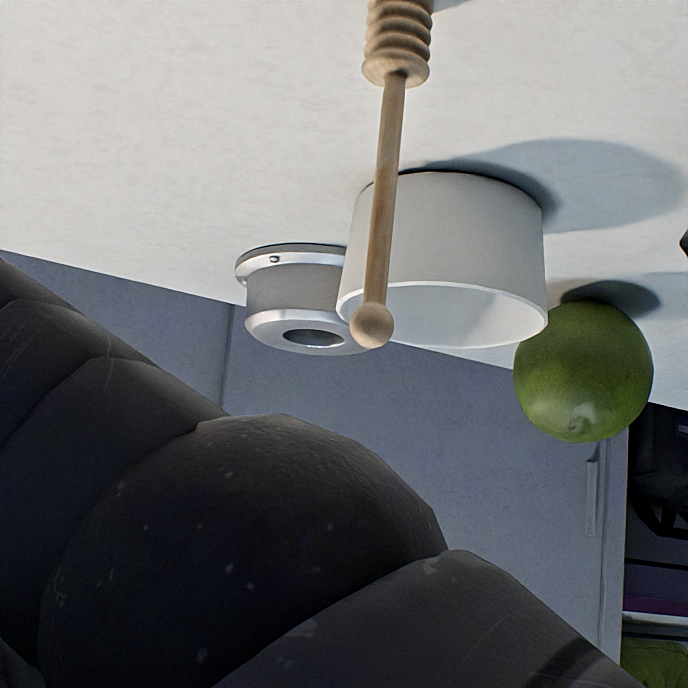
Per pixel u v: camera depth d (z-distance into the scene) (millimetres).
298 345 605
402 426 1595
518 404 1697
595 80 387
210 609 52
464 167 464
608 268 557
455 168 465
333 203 510
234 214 532
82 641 53
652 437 1832
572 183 469
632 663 1820
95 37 386
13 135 466
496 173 466
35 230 571
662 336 652
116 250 590
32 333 63
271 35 378
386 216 329
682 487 1867
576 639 54
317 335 604
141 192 515
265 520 53
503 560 1628
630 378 564
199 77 409
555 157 447
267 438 58
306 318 560
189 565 53
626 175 456
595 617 1684
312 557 53
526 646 50
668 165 444
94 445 59
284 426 60
